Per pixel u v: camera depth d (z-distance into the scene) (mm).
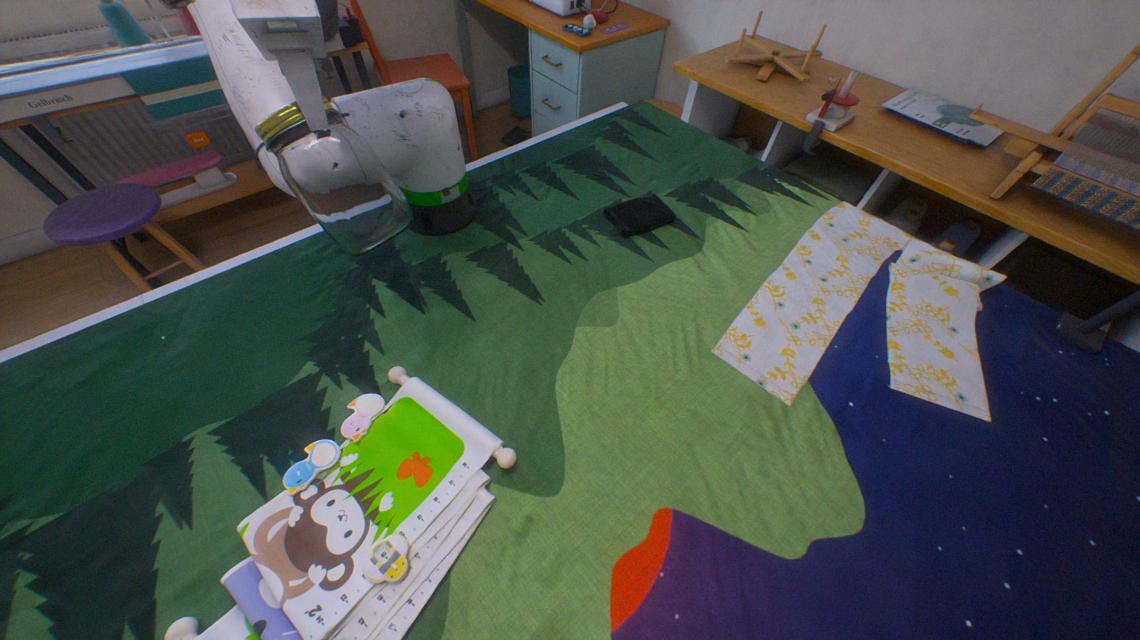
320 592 435
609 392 610
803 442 573
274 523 475
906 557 489
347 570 451
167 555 463
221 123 1918
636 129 1099
